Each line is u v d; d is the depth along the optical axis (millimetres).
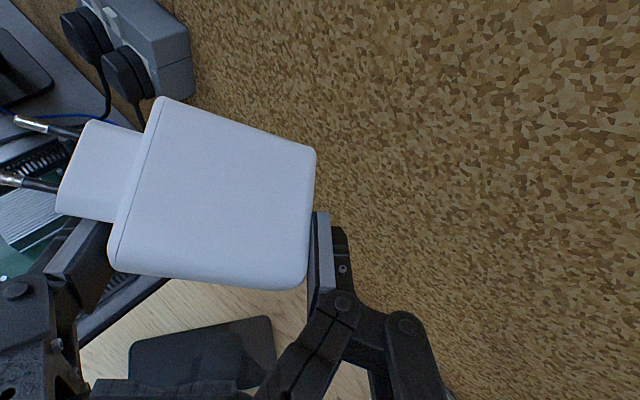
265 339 374
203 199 112
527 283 230
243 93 329
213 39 310
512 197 199
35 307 83
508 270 234
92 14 350
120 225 98
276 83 286
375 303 403
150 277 521
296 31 237
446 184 227
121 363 336
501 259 233
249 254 114
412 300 342
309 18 223
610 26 129
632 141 145
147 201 103
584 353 232
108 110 515
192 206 109
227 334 366
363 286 398
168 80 353
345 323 92
